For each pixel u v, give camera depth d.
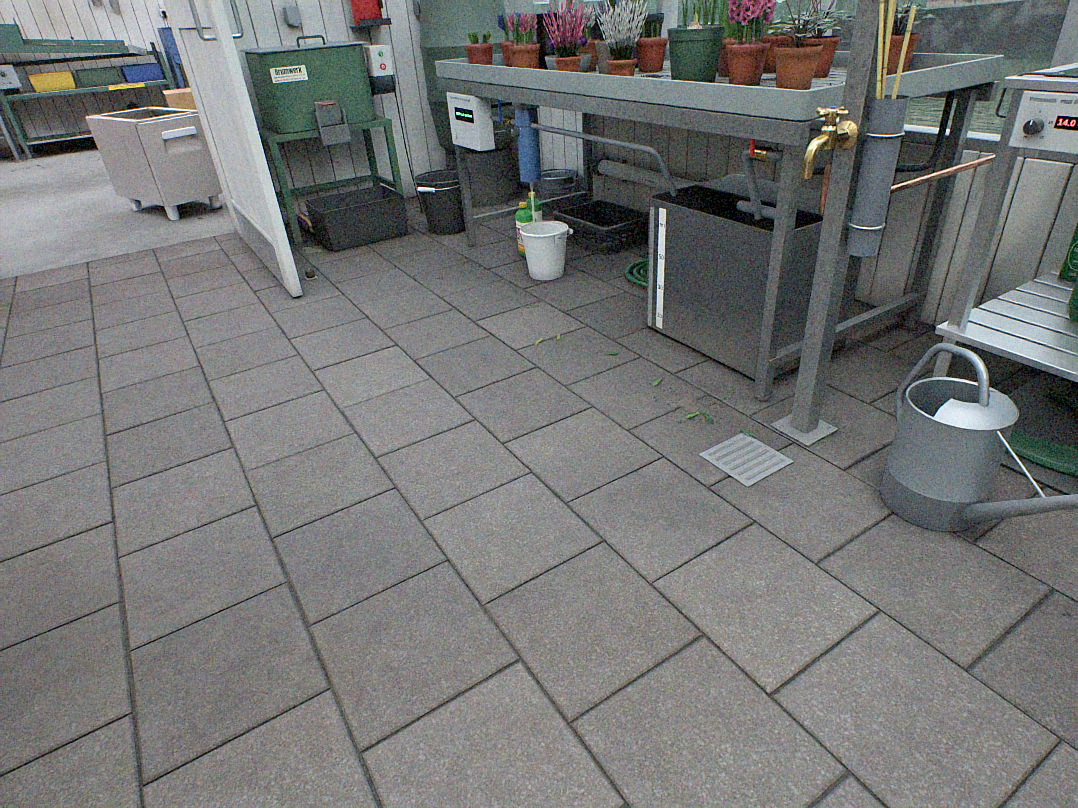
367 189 3.461
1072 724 1.009
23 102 6.234
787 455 1.622
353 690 1.132
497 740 1.040
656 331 2.254
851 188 1.365
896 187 1.603
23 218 4.168
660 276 2.118
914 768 0.966
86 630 1.280
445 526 1.474
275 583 1.356
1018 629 1.158
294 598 1.322
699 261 1.945
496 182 3.720
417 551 1.411
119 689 1.160
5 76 5.701
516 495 1.552
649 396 1.897
